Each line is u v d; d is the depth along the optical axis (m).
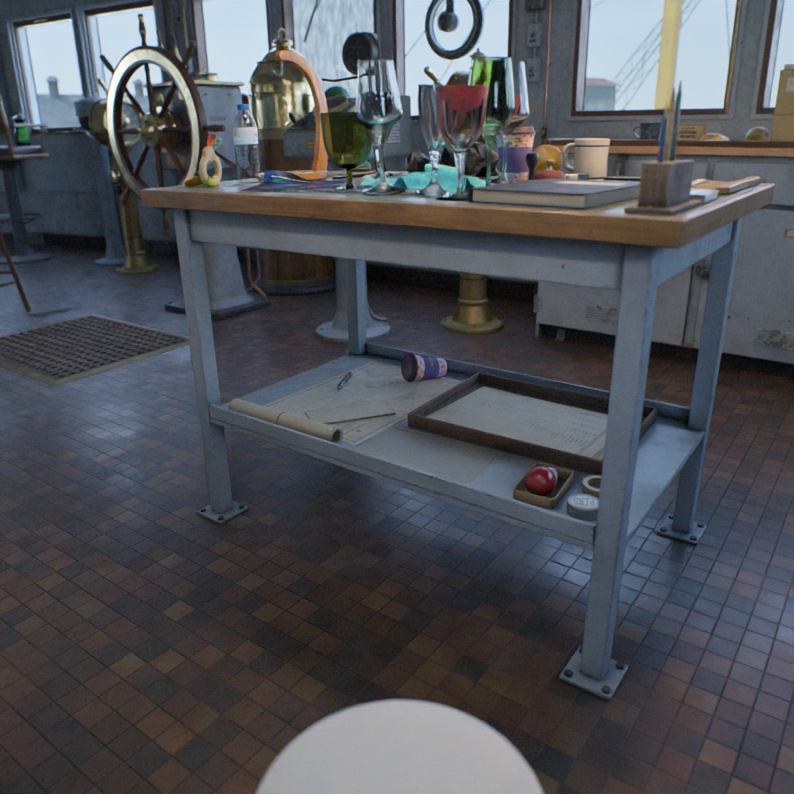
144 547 1.729
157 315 3.937
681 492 1.706
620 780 1.084
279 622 1.458
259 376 2.925
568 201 1.028
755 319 2.766
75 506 1.924
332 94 3.893
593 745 1.149
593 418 1.680
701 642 1.375
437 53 3.995
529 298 4.072
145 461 2.184
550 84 3.639
